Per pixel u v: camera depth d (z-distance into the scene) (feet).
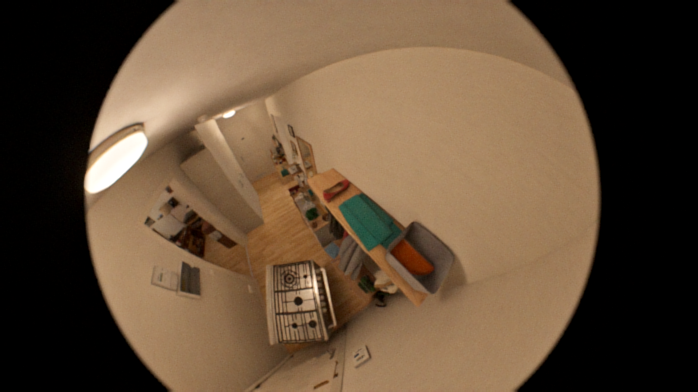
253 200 8.500
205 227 5.206
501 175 0.536
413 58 0.620
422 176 1.275
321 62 1.180
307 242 7.749
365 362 1.069
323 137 2.845
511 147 0.393
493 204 0.664
